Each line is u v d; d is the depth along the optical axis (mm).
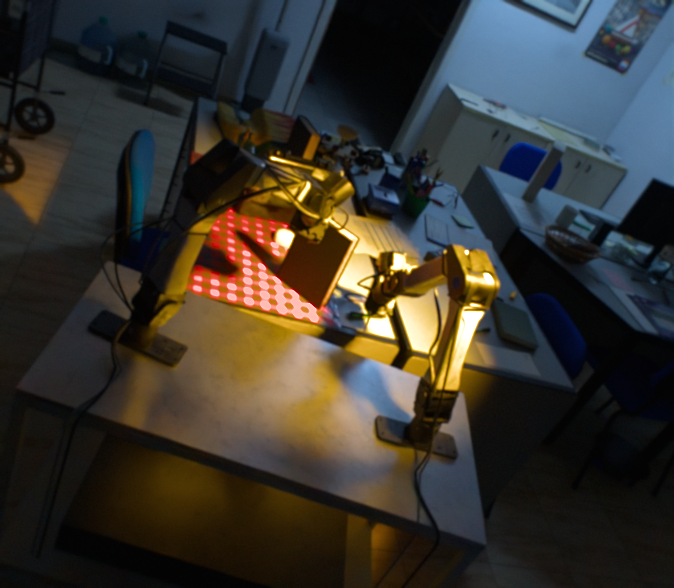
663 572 2673
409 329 1928
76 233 2910
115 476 1644
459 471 1470
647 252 3509
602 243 3234
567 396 2014
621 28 4871
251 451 1275
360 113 6028
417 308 2045
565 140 4954
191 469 1752
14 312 2391
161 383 1323
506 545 2444
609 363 2783
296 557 1665
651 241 3271
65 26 4359
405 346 1863
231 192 1217
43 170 3203
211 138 2440
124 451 1713
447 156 4791
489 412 2009
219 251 1852
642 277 3148
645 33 4919
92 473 1625
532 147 4176
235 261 1844
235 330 1550
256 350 1523
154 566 1557
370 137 5595
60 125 3623
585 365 3845
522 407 2016
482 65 4897
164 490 1668
